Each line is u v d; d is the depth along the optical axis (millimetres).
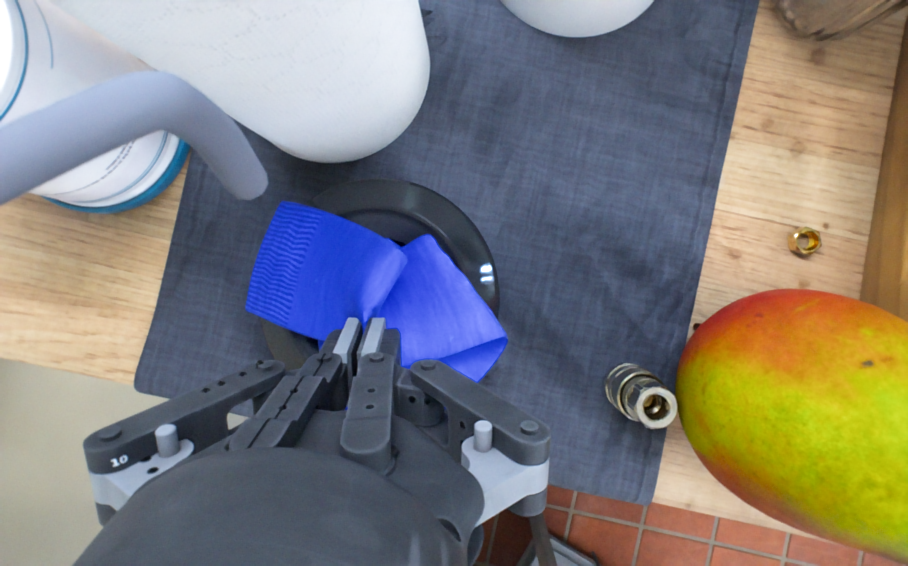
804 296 228
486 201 305
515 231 305
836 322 208
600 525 1205
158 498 90
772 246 306
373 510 92
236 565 74
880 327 204
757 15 308
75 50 227
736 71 307
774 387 204
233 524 80
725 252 306
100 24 141
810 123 307
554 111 306
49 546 667
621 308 304
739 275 305
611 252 304
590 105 306
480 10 307
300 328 254
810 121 307
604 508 1206
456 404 164
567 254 305
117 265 306
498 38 307
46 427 614
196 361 302
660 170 306
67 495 676
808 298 226
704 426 235
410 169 306
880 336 200
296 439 142
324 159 294
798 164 307
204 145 59
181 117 51
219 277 305
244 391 168
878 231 298
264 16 144
